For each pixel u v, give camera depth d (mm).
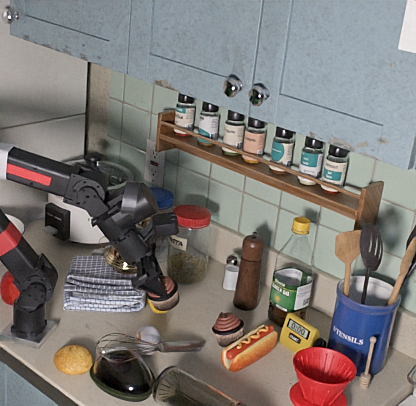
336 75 1228
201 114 1808
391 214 1577
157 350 1451
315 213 1705
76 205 1402
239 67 1346
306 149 1649
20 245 1448
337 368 1422
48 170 1378
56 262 1827
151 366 1482
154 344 1455
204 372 1481
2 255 1442
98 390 1398
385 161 1195
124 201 1399
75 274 1631
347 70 1212
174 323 1632
